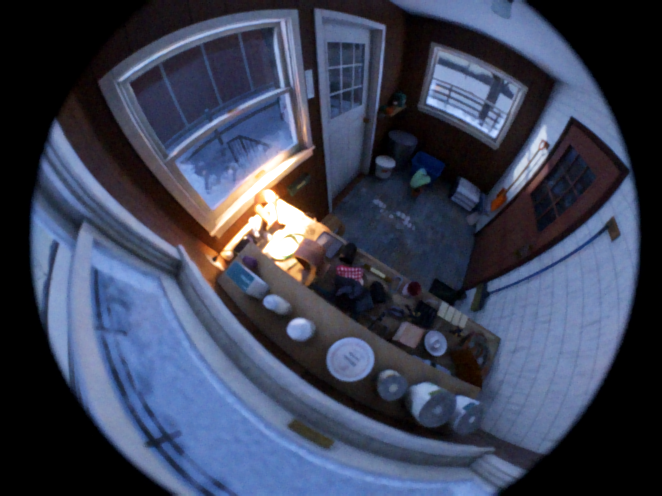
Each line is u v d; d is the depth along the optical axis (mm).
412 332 668
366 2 422
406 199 2303
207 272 508
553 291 404
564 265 372
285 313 421
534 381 219
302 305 483
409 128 2219
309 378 346
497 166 1651
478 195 1984
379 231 2065
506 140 1294
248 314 466
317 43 581
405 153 2242
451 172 2310
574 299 224
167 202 545
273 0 212
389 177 2516
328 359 340
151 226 313
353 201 2291
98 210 102
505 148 1380
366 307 770
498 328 743
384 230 2070
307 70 710
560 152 450
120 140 214
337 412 204
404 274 1802
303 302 487
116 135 187
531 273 665
